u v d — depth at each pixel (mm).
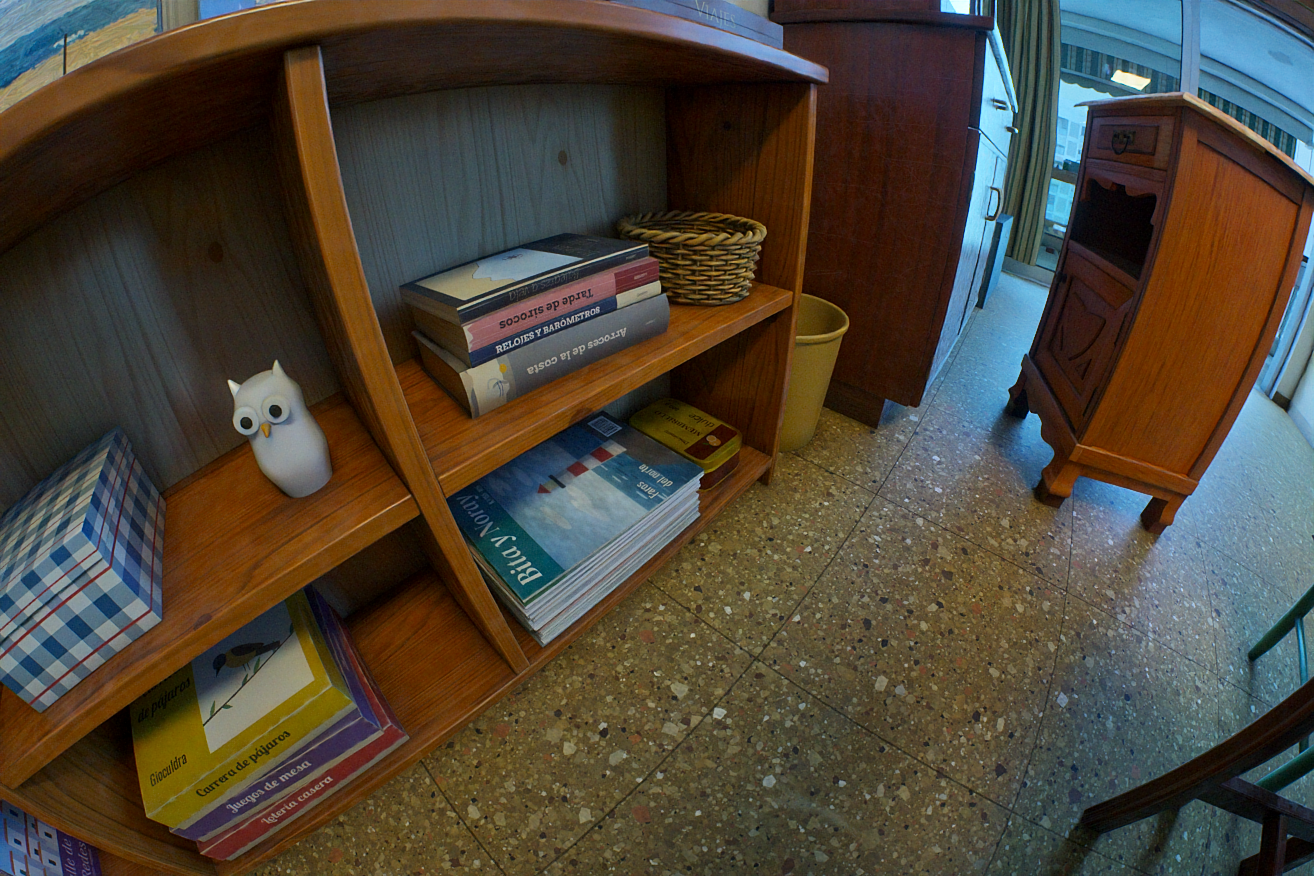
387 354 232
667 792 405
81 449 200
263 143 252
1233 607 395
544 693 504
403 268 412
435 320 351
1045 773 337
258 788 240
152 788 161
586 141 501
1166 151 318
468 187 424
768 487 795
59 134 51
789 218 530
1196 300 379
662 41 257
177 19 74
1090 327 612
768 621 581
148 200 192
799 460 851
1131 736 324
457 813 371
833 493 774
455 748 436
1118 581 531
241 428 226
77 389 187
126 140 106
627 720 477
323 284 215
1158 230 376
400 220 386
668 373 832
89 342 188
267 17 97
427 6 146
